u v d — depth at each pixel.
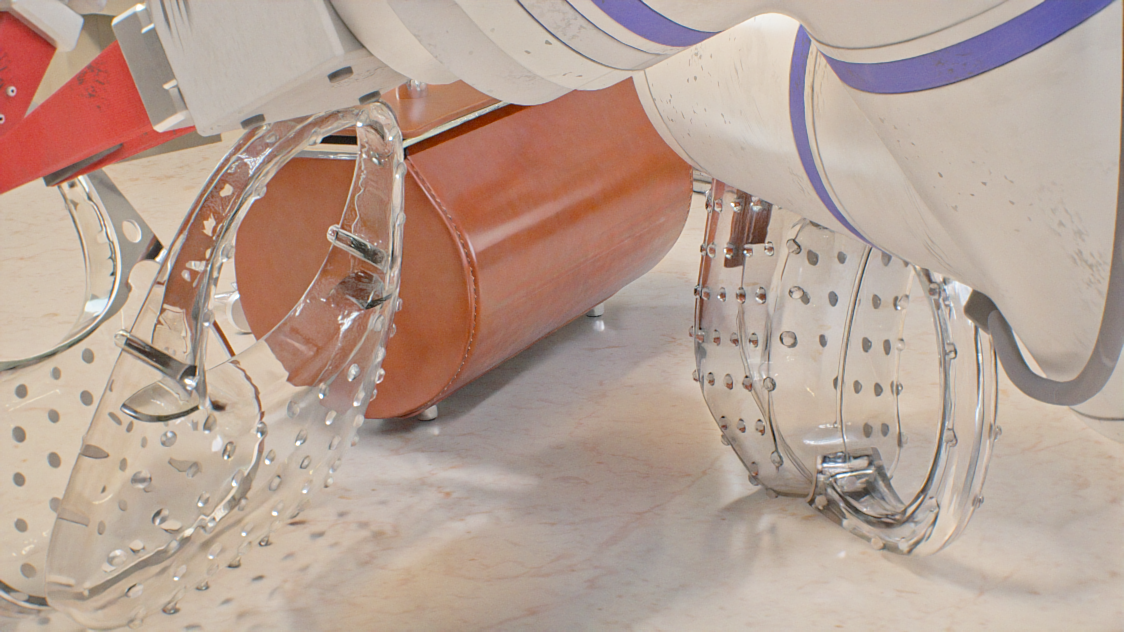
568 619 0.772
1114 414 0.469
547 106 1.043
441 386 0.955
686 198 1.134
